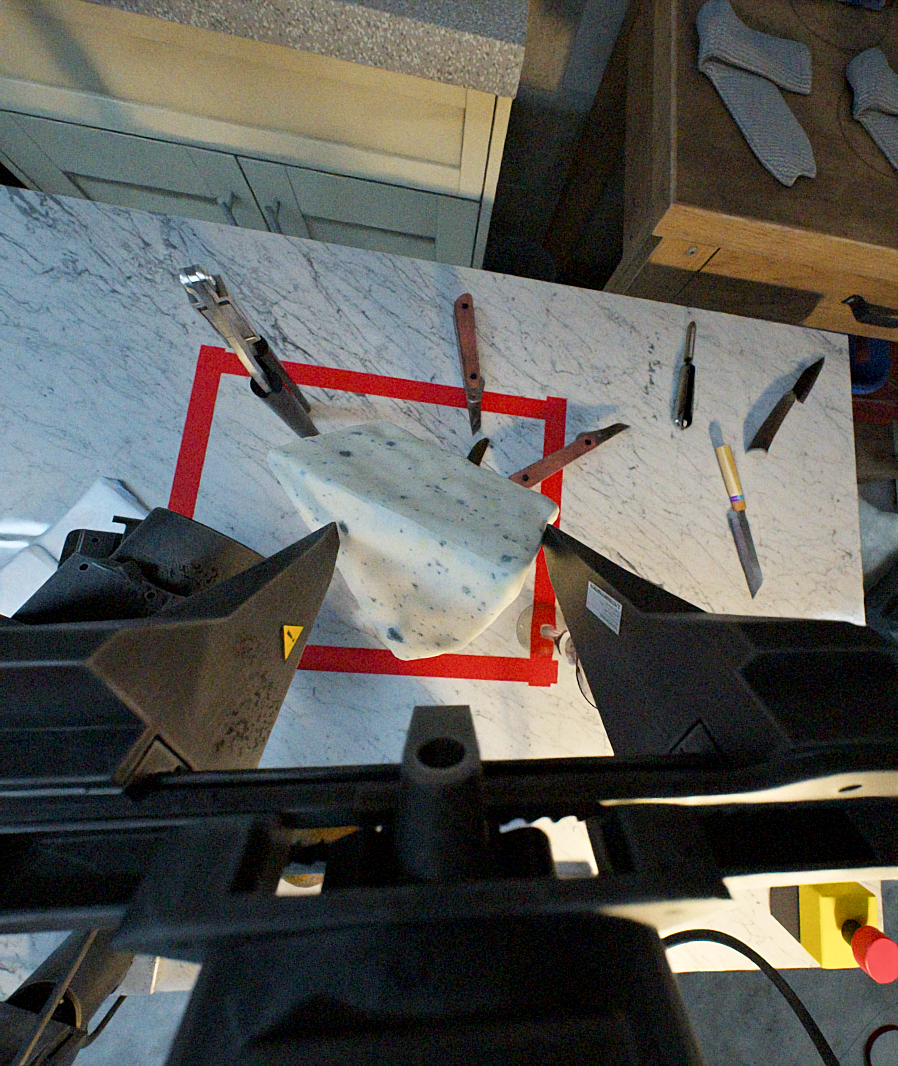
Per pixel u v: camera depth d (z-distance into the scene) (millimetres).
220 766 72
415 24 341
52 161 526
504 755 375
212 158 504
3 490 350
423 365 417
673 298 575
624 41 655
